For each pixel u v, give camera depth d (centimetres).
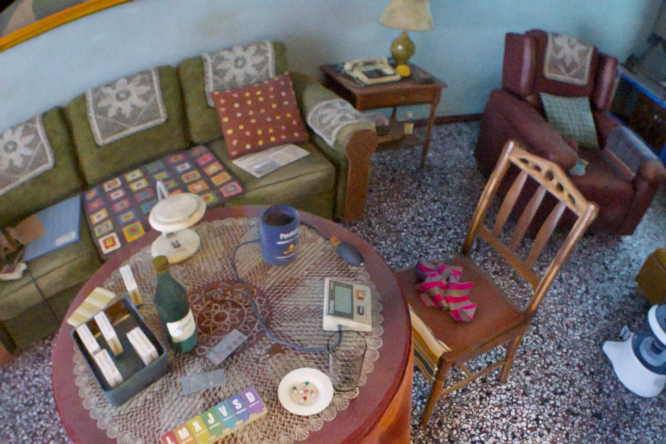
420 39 232.9
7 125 154.5
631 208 237.8
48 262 163.4
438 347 154.8
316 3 185.6
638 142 218.6
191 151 200.1
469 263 173.0
